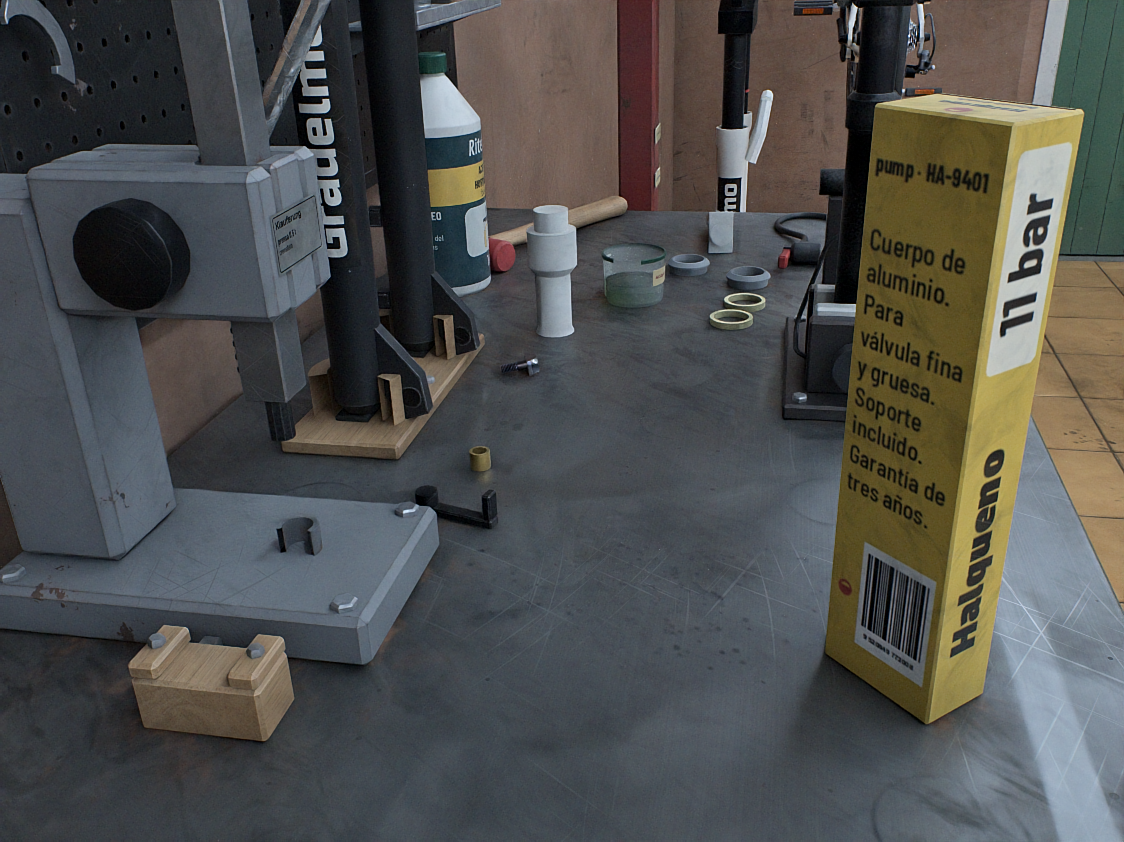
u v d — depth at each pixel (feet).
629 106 4.608
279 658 1.635
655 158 4.726
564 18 6.726
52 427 1.780
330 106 2.222
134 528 1.914
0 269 1.665
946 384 1.388
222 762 1.571
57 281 1.646
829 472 2.328
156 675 1.590
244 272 1.574
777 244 3.978
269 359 1.715
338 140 2.256
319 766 1.556
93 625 1.831
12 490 1.857
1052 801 1.453
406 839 1.426
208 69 1.526
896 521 1.530
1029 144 1.236
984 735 1.572
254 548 1.928
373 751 1.580
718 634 1.811
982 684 1.638
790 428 2.536
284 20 2.171
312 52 2.172
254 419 2.683
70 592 1.823
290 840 1.431
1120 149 12.952
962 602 1.519
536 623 1.856
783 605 1.882
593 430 2.561
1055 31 12.067
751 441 2.479
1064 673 1.694
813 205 13.443
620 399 2.723
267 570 1.859
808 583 1.942
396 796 1.497
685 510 2.197
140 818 1.478
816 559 2.014
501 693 1.689
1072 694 1.648
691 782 1.502
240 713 1.584
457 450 2.485
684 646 1.784
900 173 1.364
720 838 1.410
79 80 2.099
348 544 1.930
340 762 1.562
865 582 1.620
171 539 1.967
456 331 2.904
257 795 1.508
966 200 1.290
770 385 2.774
